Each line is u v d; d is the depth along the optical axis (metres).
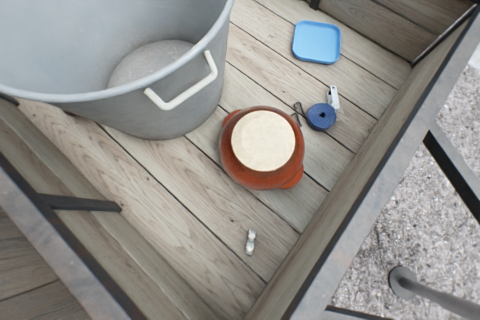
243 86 0.828
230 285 0.612
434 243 1.044
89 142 0.746
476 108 1.278
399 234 1.055
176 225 0.662
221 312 0.590
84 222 0.481
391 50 0.880
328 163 0.733
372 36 0.889
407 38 0.808
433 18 0.713
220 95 0.775
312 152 0.745
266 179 0.603
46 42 0.605
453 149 0.787
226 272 0.622
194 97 0.549
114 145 0.743
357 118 0.790
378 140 0.607
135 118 0.500
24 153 0.541
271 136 0.617
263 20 0.939
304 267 0.453
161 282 0.508
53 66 0.611
